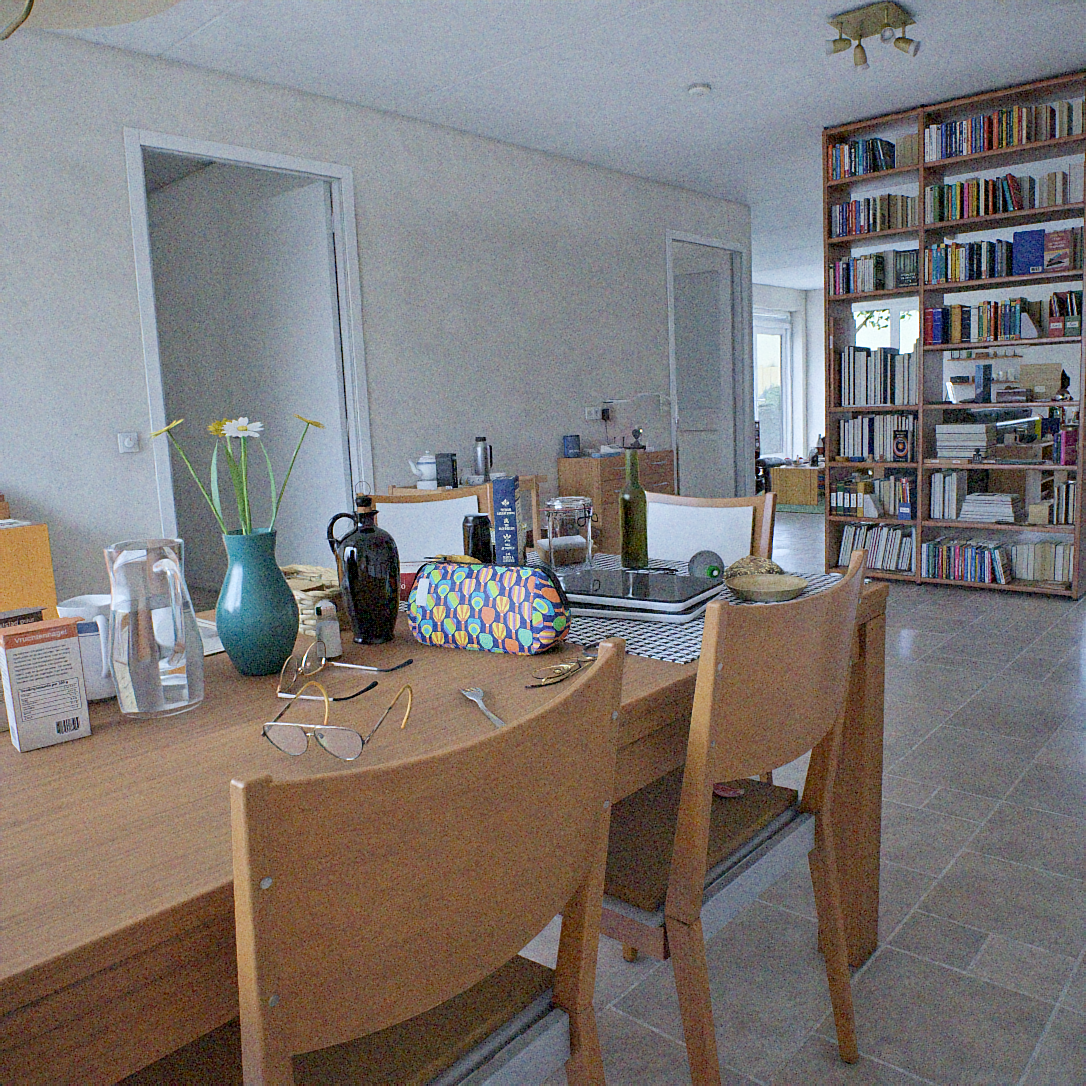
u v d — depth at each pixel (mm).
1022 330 4551
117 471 3649
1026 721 2965
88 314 3516
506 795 749
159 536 3801
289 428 4833
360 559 1366
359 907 665
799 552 6377
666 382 6495
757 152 5583
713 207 6805
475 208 5008
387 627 1407
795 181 6390
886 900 1962
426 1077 887
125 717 1100
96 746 1003
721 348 7341
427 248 4775
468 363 5053
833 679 1270
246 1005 642
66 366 3469
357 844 651
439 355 4891
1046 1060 1448
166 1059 912
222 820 804
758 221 7836
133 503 3708
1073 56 4029
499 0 3305
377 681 1208
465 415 5064
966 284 4688
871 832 1708
